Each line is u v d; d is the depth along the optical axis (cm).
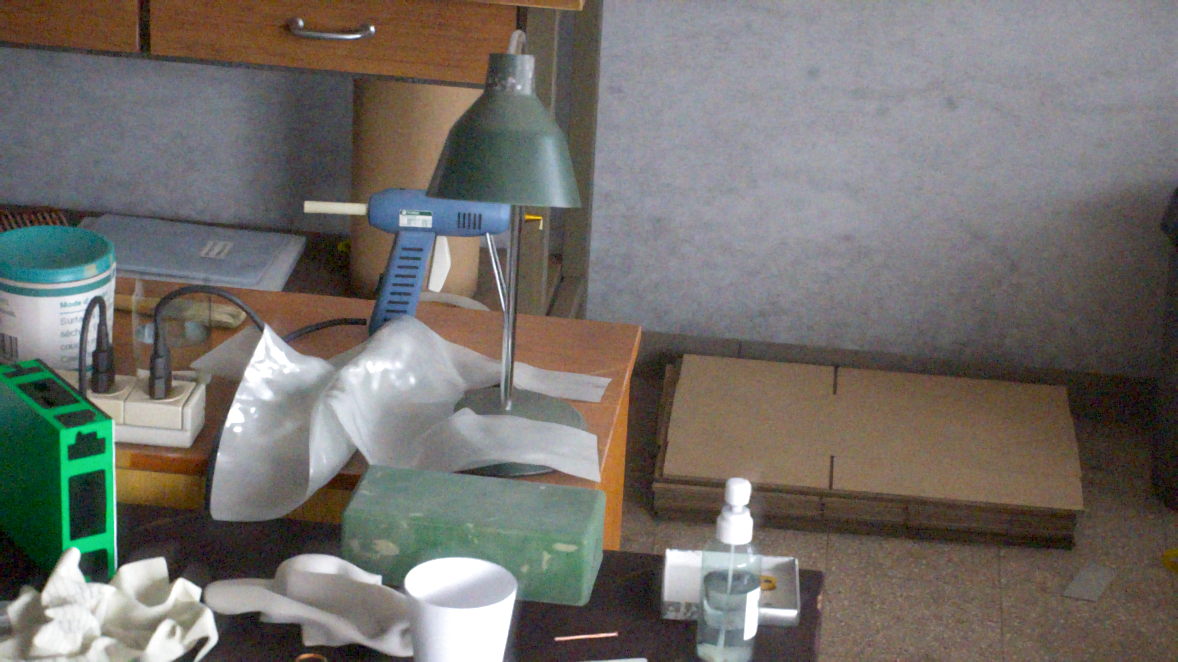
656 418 445.2
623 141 444.9
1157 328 449.3
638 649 216.6
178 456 238.9
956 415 433.9
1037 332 451.3
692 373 442.4
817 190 445.2
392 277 262.4
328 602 216.1
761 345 455.8
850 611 388.8
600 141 445.2
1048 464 419.2
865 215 446.2
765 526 411.1
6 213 446.2
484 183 214.4
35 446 218.5
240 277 423.0
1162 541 415.9
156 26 373.4
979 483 411.4
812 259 449.8
